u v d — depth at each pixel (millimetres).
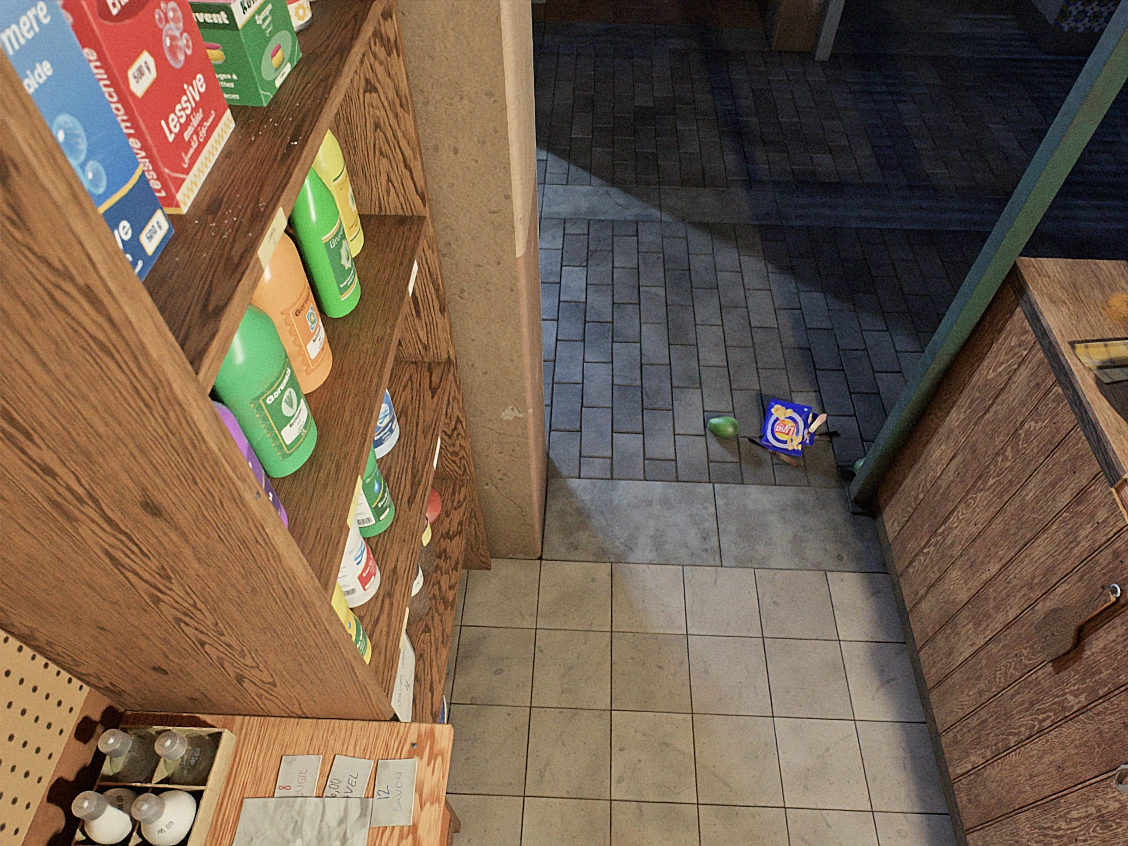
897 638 1934
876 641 1930
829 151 3369
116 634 764
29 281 378
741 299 2744
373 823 894
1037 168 1329
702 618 1963
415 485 1201
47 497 549
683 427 2364
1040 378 1396
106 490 538
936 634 1768
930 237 2989
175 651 797
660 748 1758
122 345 413
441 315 1278
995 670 1512
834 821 1665
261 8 656
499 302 1303
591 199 3129
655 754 1750
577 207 3093
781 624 1955
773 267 2860
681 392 2457
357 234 1037
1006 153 3374
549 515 2156
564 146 3373
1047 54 3978
